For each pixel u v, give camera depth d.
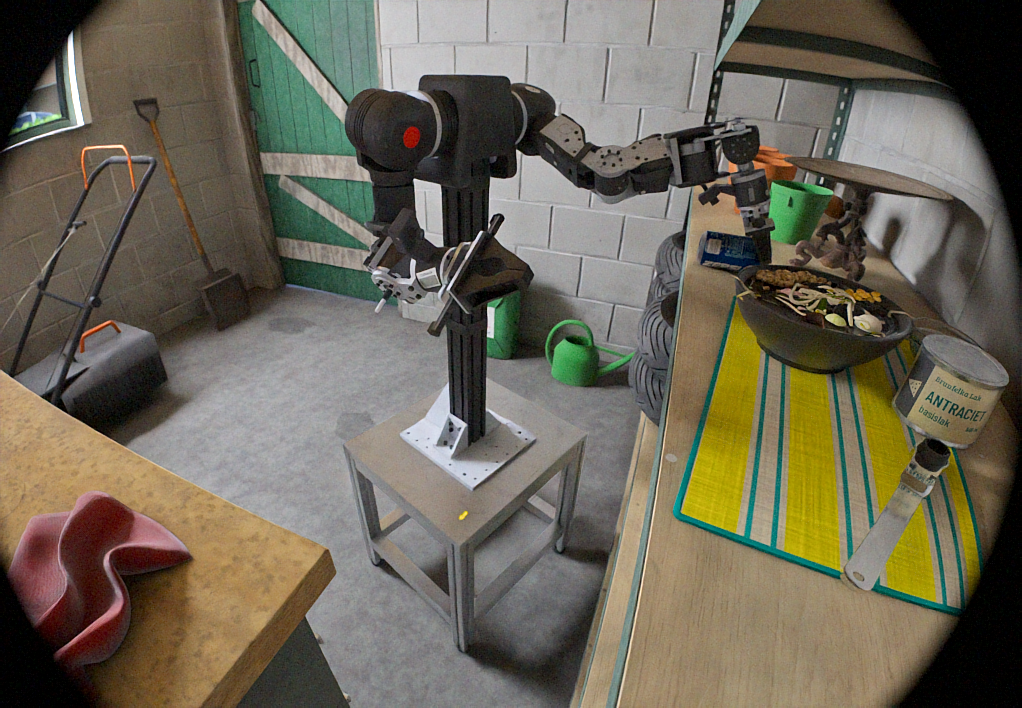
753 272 0.598
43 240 1.768
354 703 1.009
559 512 1.290
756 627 0.274
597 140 1.823
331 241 2.710
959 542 0.311
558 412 1.963
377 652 1.118
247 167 2.562
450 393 1.039
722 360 0.543
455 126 0.676
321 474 1.633
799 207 0.914
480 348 0.967
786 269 0.611
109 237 2.063
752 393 0.487
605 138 1.808
